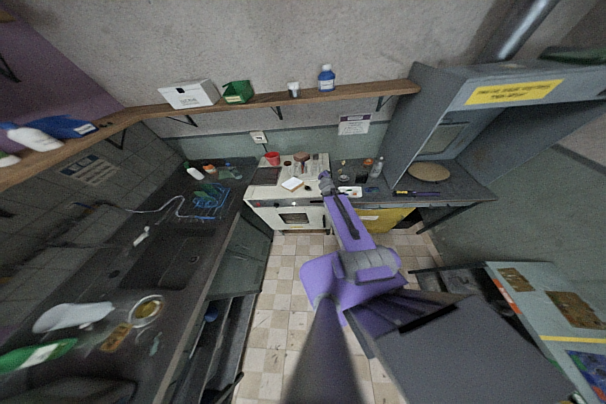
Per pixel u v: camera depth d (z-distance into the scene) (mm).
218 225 939
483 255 992
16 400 424
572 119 598
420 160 1167
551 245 691
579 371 478
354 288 503
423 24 613
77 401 425
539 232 728
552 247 688
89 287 758
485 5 568
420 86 665
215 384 947
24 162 520
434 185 989
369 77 775
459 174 1034
